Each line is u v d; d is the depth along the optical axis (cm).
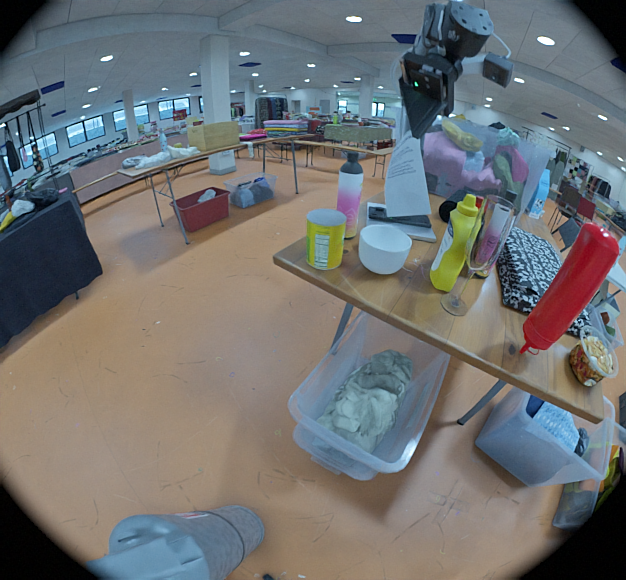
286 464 72.0
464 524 42.1
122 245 198.9
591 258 15.4
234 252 187.9
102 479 49.0
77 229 118.4
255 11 186.1
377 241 51.0
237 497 59.1
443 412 86.3
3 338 71.9
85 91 348.3
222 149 184.4
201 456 70.8
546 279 39.0
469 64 20.7
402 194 31.0
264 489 63.0
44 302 104.8
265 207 261.7
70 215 110.6
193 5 159.1
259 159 486.6
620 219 136.0
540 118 542.8
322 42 384.9
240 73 722.2
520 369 27.1
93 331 113.4
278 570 35.3
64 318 117.1
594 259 15.0
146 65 357.8
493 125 90.8
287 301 145.5
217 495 58.5
